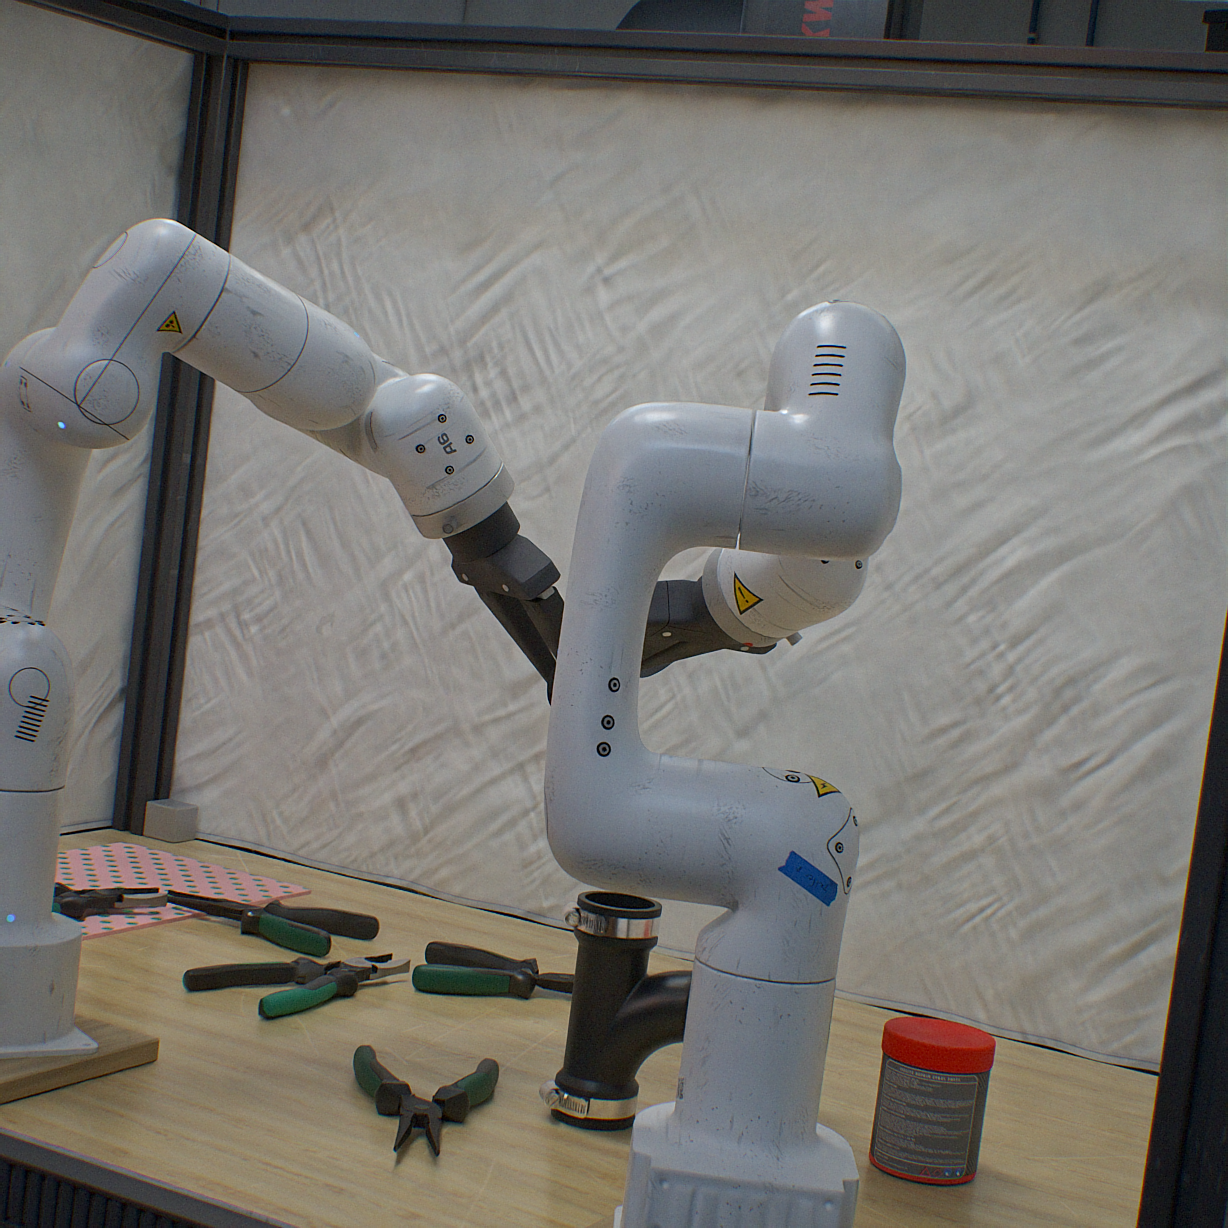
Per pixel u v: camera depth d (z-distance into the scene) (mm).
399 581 2299
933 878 2042
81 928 1615
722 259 2123
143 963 1899
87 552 2334
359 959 1929
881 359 1341
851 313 1359
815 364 1335
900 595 2042
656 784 1290
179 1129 1504
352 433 1720
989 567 2012
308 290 2345
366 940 2070
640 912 1598
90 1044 1590
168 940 1984
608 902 1647
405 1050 1744
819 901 1283
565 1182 1493
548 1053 1783
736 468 1298
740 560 1569
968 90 1961
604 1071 1609
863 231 2059
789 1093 1294
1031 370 1989
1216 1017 1113
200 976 1833
